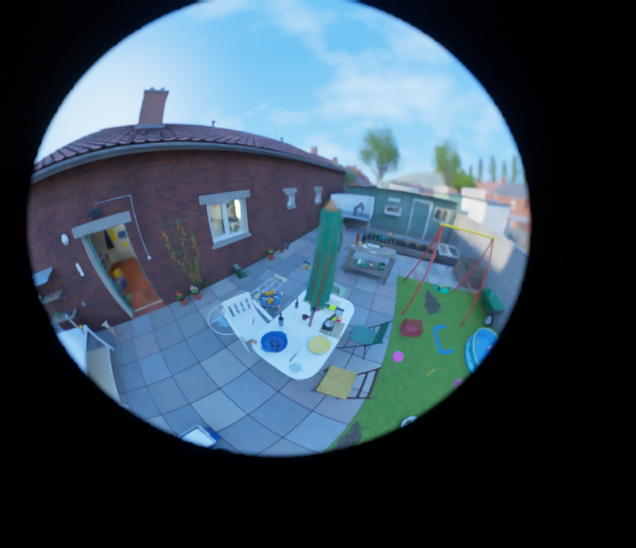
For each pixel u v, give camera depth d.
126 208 1.407
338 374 0.786
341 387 0.604
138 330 1.222
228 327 1.884
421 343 0.889
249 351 1.424
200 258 2.665
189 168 2.134
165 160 1.746
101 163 0.863
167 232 2.066
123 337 0.892
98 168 0.844
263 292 2.765
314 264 1.051
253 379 0.981
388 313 1.817
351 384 0.609
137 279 2.615
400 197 5.075
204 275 2.807
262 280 3.252
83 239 0.801
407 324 1.401
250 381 0.944
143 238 1.715
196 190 2.358
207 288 2.845
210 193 2.601
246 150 2.783
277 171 3.936
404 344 1.052
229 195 2.949
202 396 0.549
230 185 2.913
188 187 2.221
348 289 2.731
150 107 2.189
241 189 3.161
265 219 3.996
